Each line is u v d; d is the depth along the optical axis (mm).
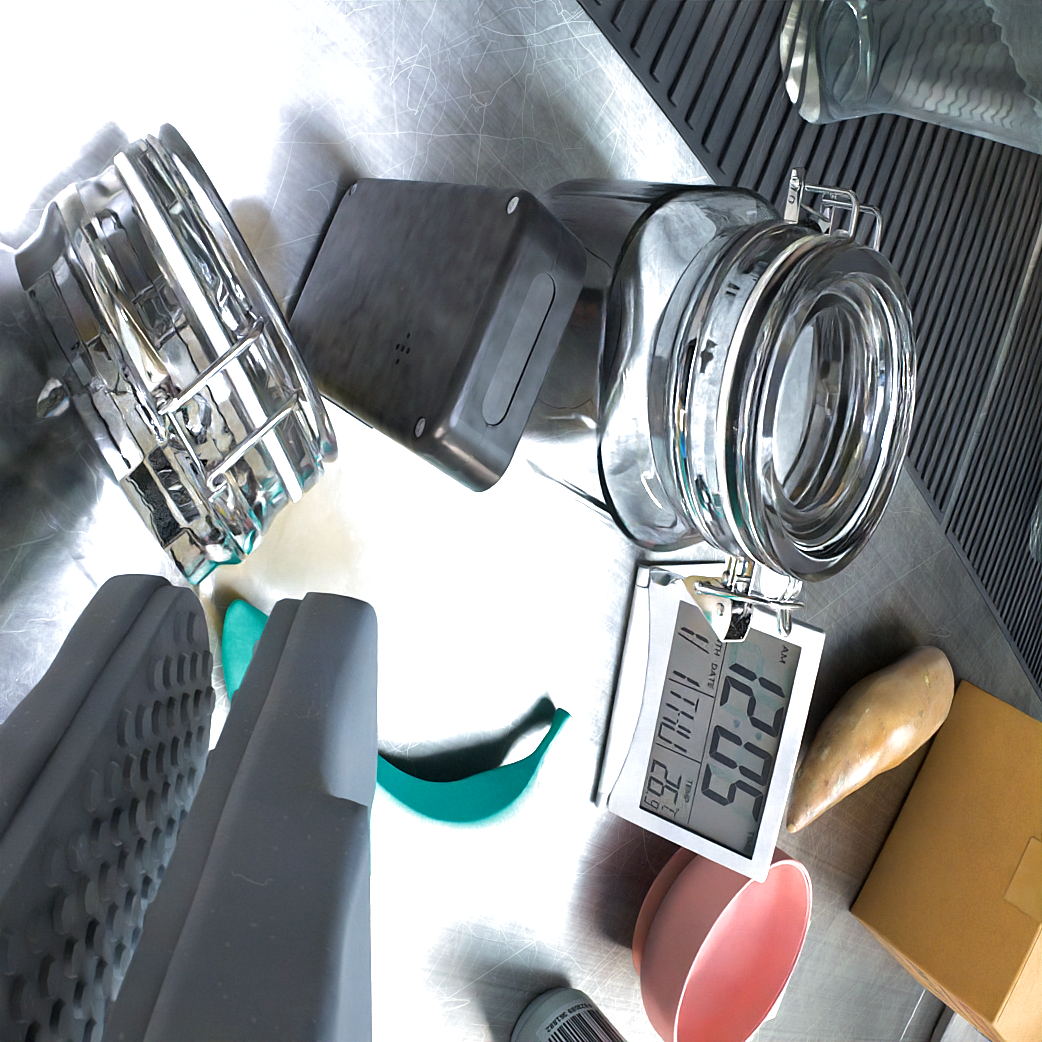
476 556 379
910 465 563
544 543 398
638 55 358
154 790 88
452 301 225
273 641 89
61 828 66
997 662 746
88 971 71
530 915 455
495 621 393
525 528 390
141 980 53
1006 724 656
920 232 506
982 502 638
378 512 347
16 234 247
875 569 570
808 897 516
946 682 578
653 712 440
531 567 398
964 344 567
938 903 634
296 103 288
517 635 403
